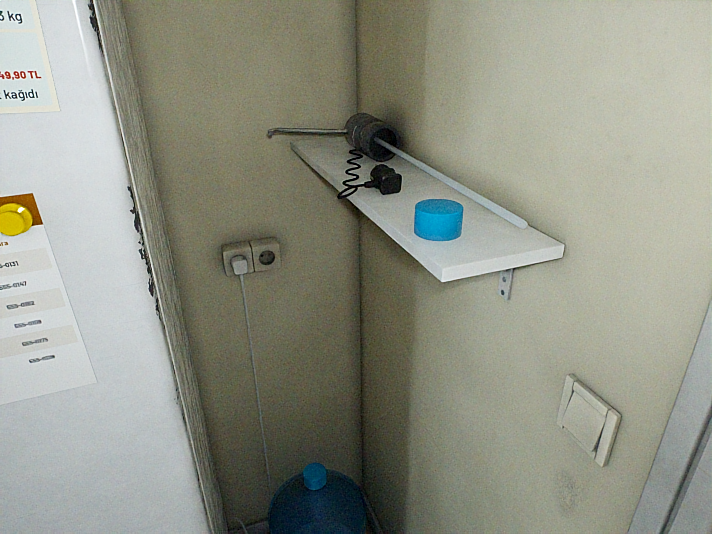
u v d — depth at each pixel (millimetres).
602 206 536
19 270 448
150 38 964
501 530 866
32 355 484
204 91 1039
